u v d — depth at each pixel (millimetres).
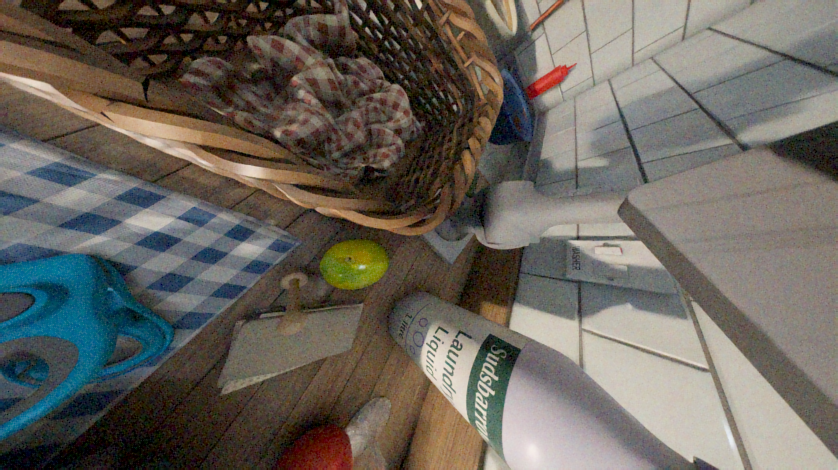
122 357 99
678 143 258
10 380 77
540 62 528
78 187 95
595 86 528
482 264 331
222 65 106
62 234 92
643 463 71
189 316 116
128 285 103
